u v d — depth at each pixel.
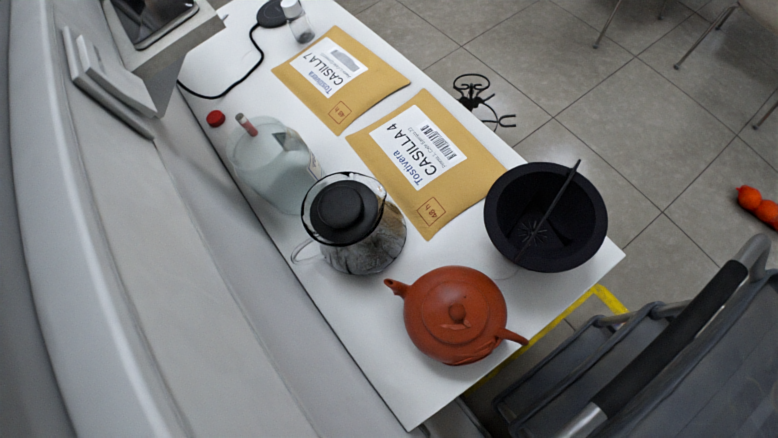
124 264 0.120
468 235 0.475
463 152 0.508
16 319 0.094
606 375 0.710
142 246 0.139
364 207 0.400
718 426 0.375
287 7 0.573
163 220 0.173
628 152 1.436
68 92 0.158
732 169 1.343
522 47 1.708
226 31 0.699
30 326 0.097
